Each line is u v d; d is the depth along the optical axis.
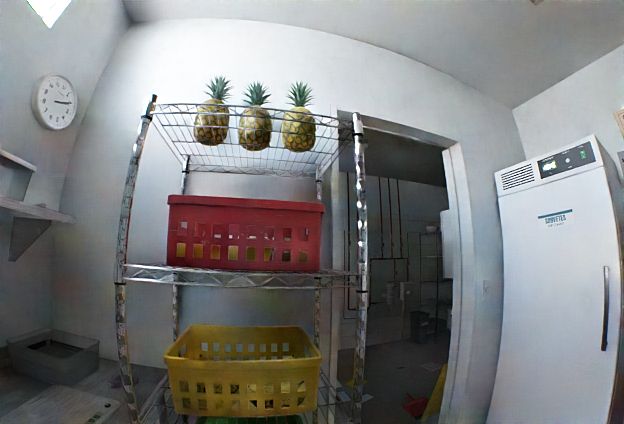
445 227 1.413
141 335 0.704
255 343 0.743
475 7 0.781
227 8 0.941
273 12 1.000
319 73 1.073
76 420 0.274
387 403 1.650
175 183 0.830
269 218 0.545
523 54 0.964
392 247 3.429
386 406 1.603
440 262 3.712
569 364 0.596
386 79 1.180
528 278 0.943
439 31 1.015
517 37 0.861
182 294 0.774
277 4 0.947
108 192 0.753
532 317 0.872
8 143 0.382
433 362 2.354
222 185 0.874
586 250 0.631
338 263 0.918
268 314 0.837
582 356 0.548
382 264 3.421
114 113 0.798
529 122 1.405
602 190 0.559
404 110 1.165
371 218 3.511
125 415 0.376
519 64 1.057
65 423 0.251
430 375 2.047
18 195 0.453
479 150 1.289
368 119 1.108
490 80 1.303
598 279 0.557
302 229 0.801
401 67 1.238
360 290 0.498
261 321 0.826
